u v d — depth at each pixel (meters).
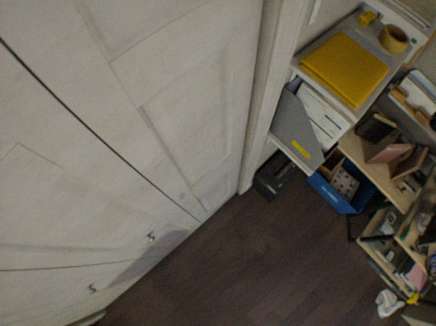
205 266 1.769
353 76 0.548
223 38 0.394
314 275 1.710
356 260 1.728
